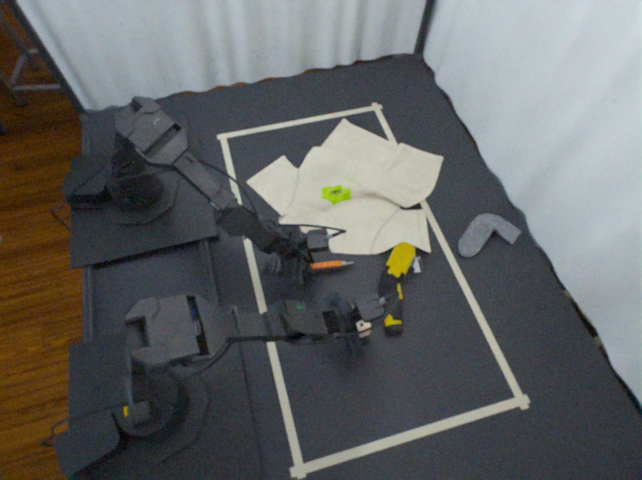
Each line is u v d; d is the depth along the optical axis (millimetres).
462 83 1293
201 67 1315
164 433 824
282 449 866
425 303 1029
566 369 953
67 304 1971
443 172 1233
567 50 874
